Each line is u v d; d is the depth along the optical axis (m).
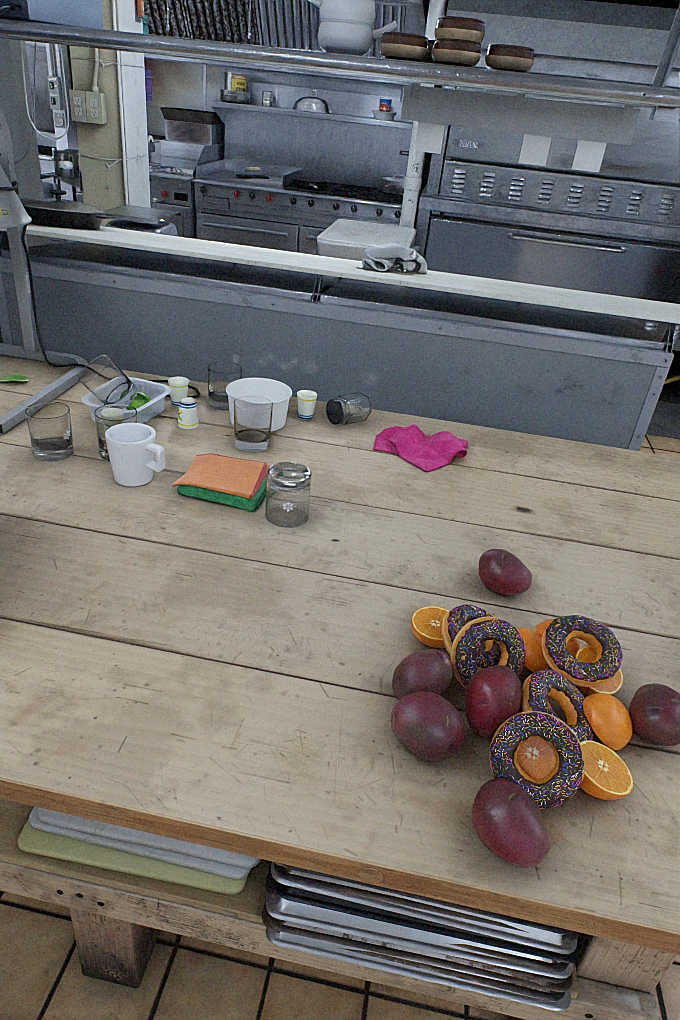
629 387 1.732
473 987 0.985
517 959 0.976
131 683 0.875
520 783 0.762
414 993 1.373
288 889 1.012
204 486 1.251
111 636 0.944
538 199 3.860
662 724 0.828
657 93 1.447
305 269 1.763
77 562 1.075
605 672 0.888
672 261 3.897
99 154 3.013
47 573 1.046
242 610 1.015
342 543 1.189
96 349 1.944
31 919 1.424
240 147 5.159
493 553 1.091
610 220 3.814
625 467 1.554
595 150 1.808
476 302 1.967
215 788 0.757
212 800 0.744
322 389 1.883
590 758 0.796
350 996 1.357
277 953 1.085
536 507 1.360
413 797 0.771
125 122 2.931
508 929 0.979
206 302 1.817
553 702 0.915
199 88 5.131
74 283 1.855
